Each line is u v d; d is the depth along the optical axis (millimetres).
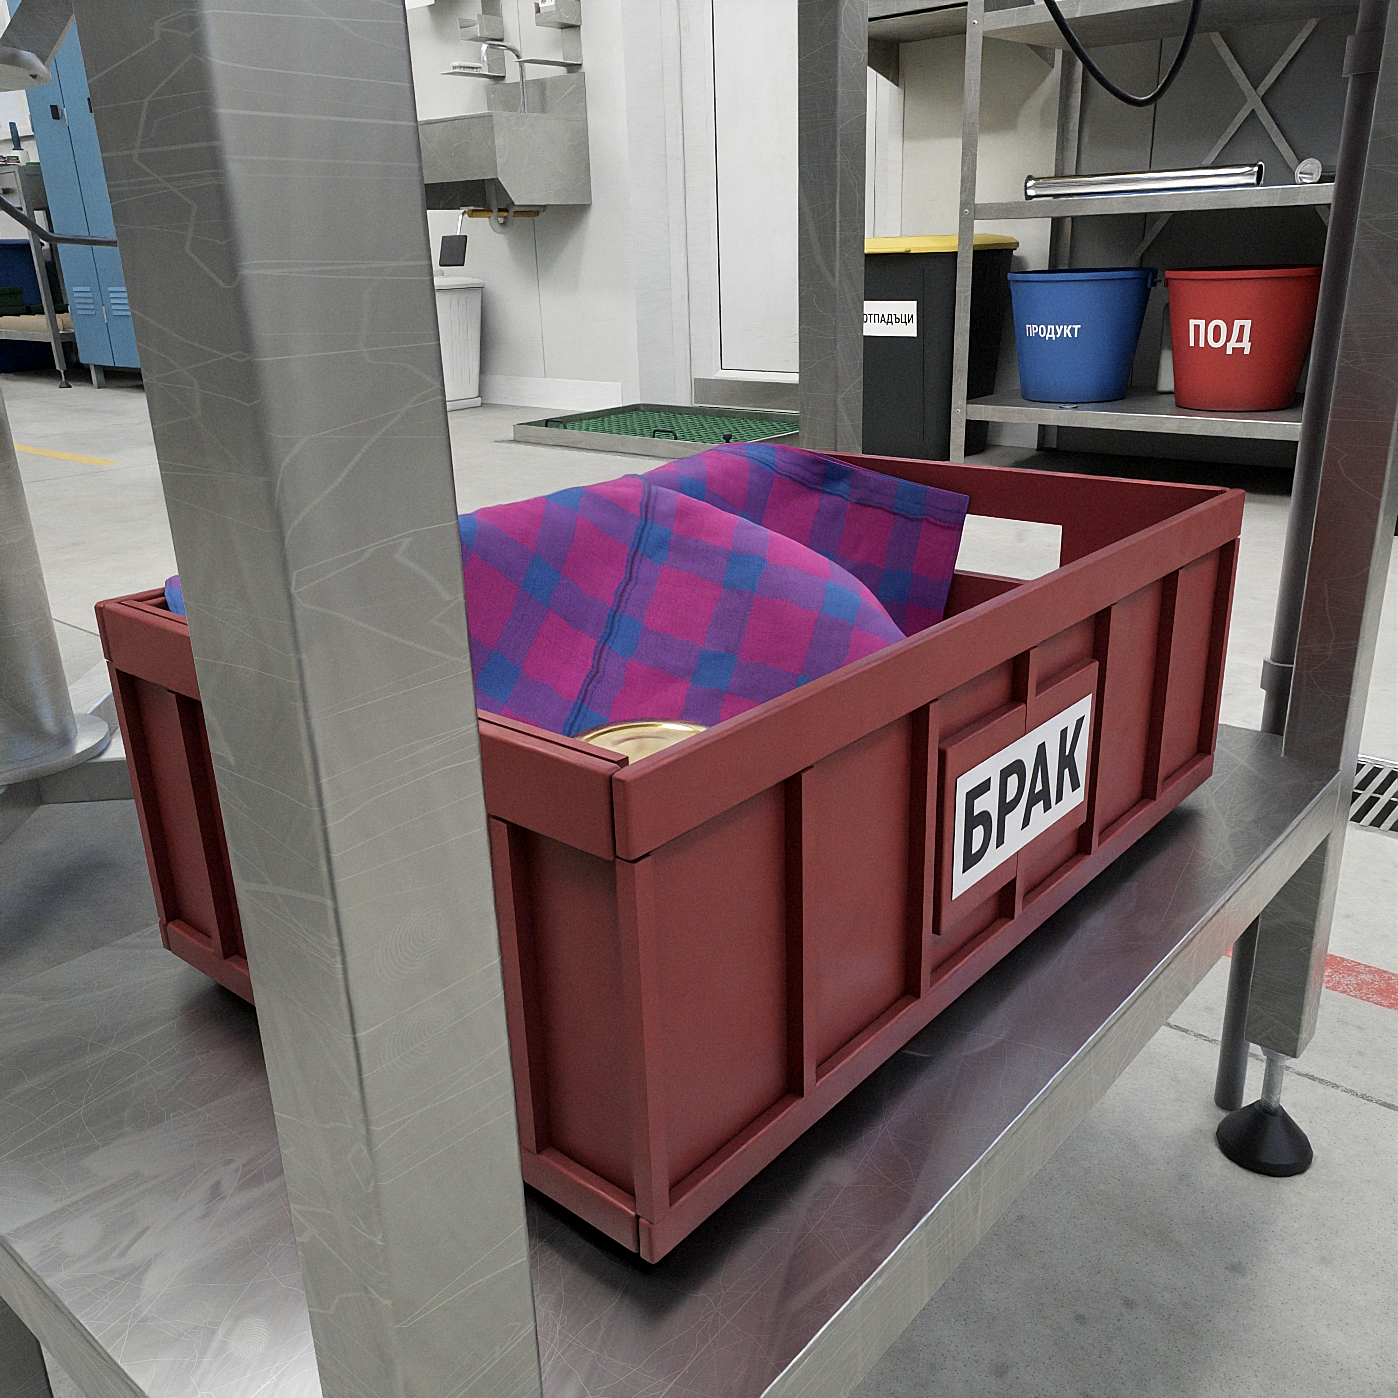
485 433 3693
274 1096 212
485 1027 208
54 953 1000
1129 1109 782
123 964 503
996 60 2937
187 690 416
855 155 741
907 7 2673
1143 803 555
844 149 732
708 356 3954
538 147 3662
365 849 182
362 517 170
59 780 1079
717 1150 355
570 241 3961
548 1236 358
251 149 149
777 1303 333
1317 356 628
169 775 458
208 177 148
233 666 179
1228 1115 759
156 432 174
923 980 419
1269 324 2369
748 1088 361
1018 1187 411
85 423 4195
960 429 2742
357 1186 200
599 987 323
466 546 545
